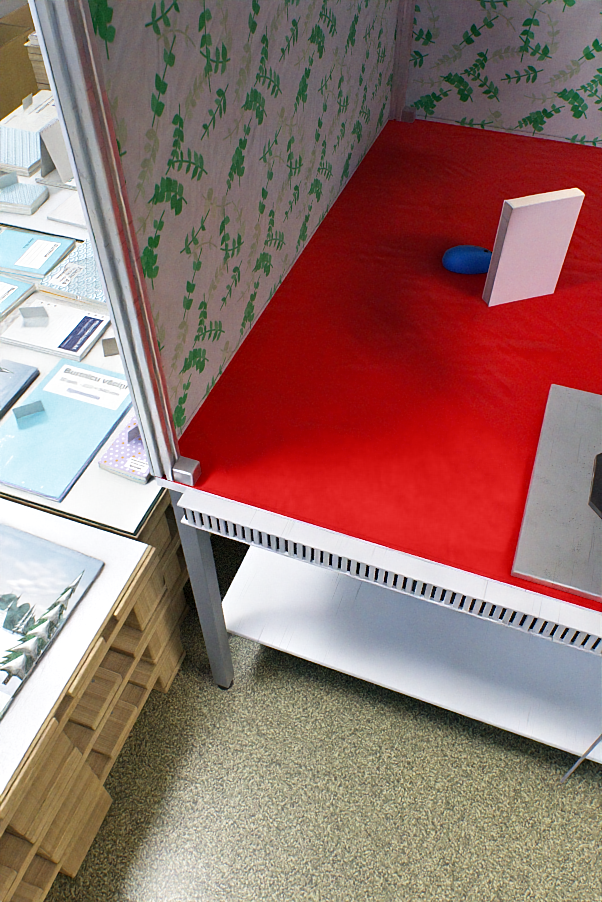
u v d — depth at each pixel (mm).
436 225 1413
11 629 1157
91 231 705
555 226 1153
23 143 2229
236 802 1402
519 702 1297
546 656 1355
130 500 1343
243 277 1110
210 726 1500
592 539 905
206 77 837
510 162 1579
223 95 889
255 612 1419
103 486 1366
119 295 763
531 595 872
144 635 1326
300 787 1419
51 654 1140
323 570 1482
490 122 1669
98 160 640
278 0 965
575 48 1501
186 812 1390
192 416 1066
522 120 1641
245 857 1339
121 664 1311
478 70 1598
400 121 1715
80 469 1382
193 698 1539
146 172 769
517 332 1195
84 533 1293
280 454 1021
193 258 930
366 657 1356
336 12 1188
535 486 962
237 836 1362
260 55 958
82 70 583
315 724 1501
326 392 1104
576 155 1598
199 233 927
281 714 1515
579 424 1037
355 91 1405
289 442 1036
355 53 1342
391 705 1527
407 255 1345
